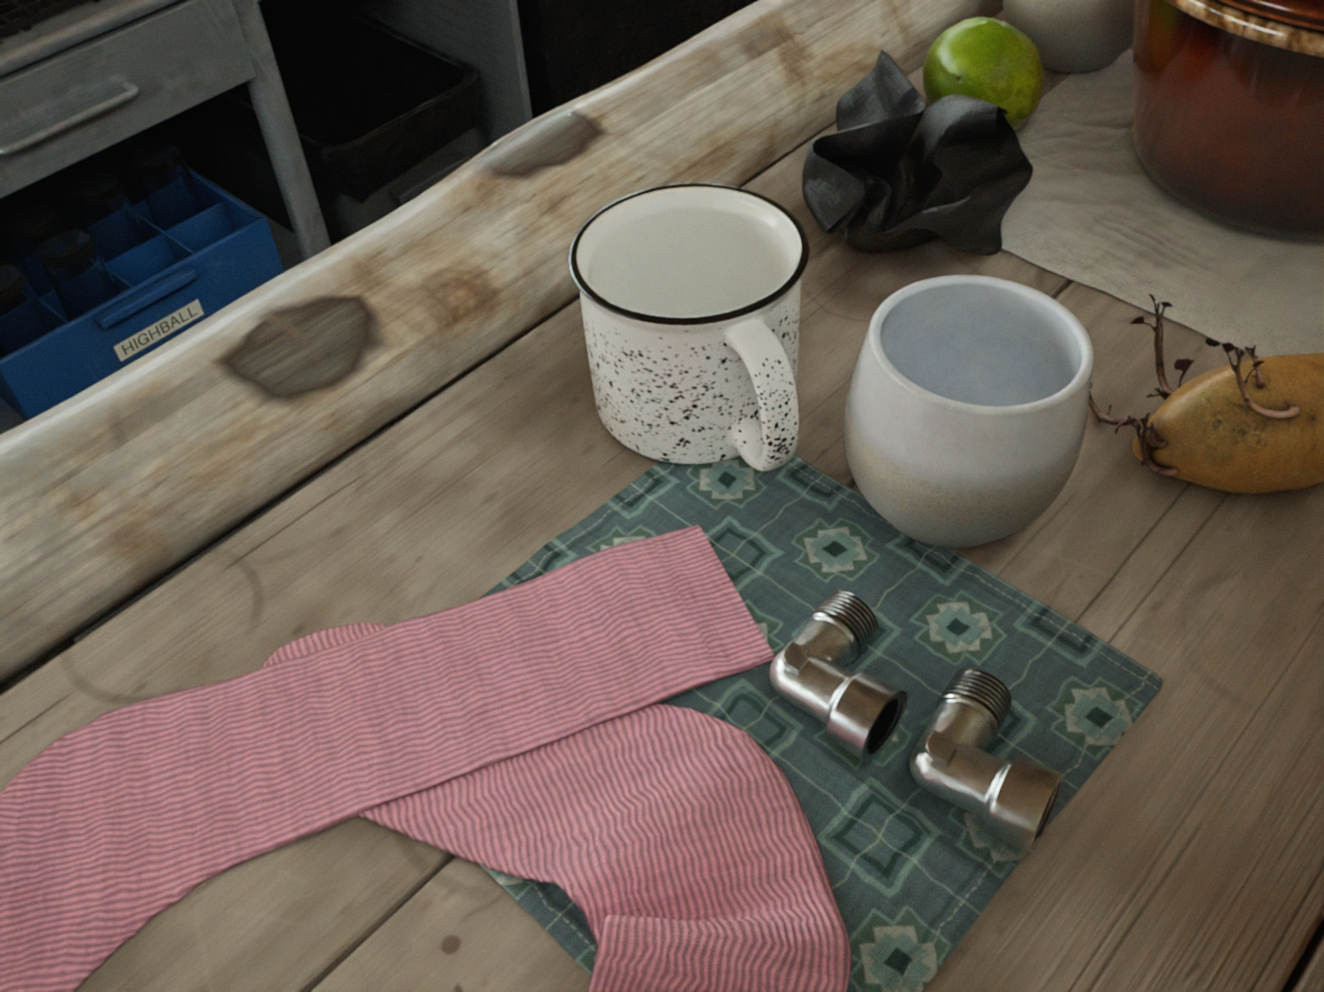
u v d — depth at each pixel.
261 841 0.382
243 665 0.433
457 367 0.524
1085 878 0.366
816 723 0.404
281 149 1.380
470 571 0.458
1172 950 0.351
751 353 0.427
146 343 1.382
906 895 0.364
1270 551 0.448
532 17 1.567
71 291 1.378
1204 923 0.356
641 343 0.442
